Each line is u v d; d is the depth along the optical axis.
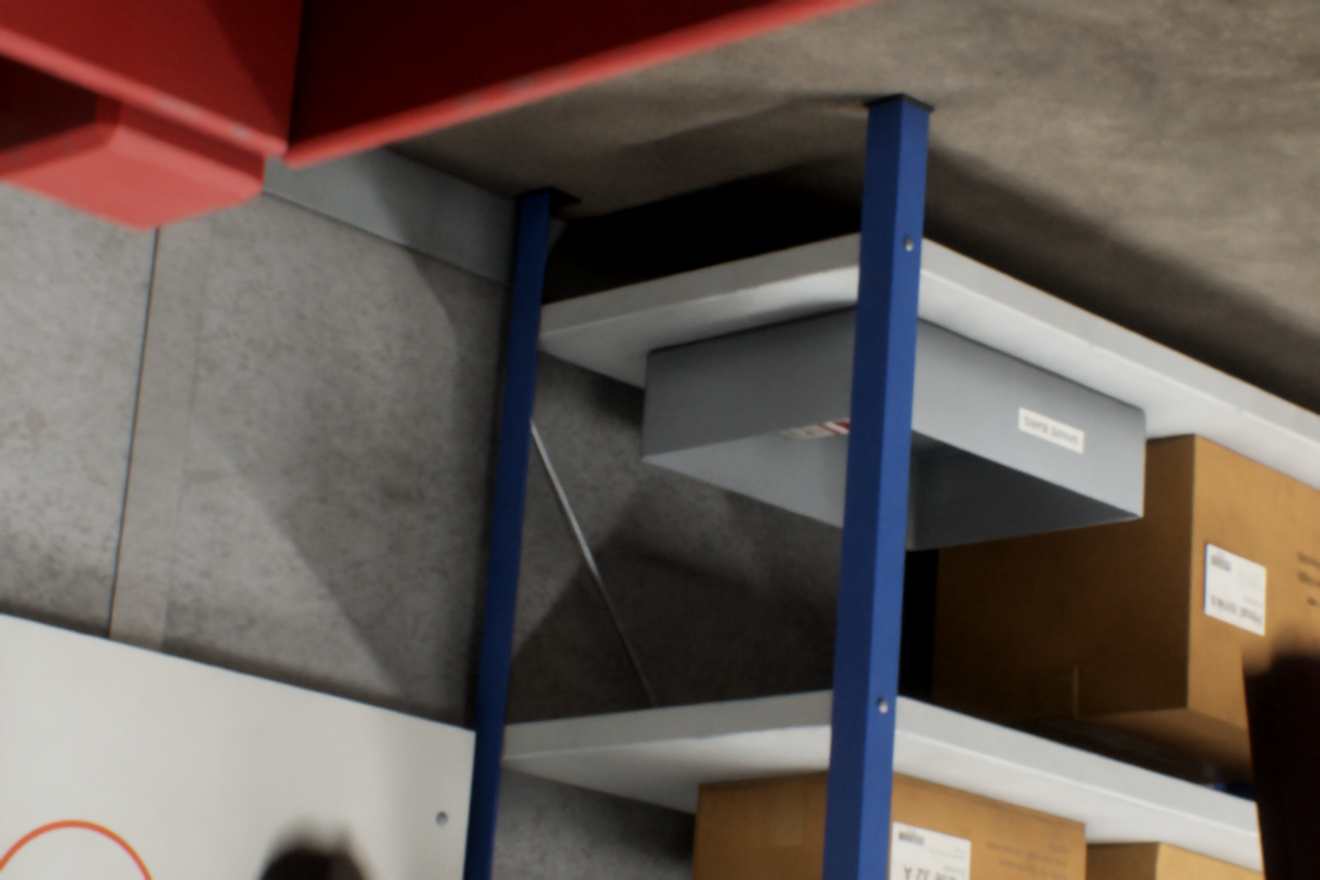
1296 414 3.051
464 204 2.943
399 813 2.734
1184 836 2.941
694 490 3.127
